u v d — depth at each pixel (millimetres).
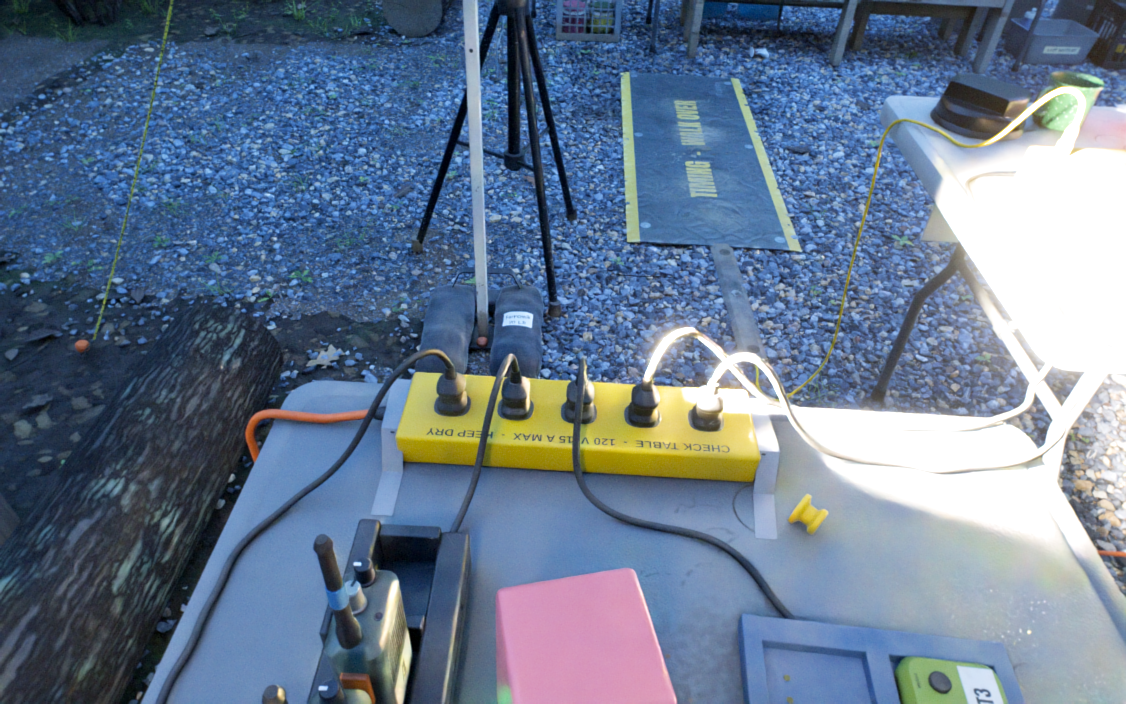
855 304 2172
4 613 1054
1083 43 3779
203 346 1534
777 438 736
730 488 686
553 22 4102
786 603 598
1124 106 1445
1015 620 594
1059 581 623
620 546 633
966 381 1939
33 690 1004
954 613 597
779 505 673
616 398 719
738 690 543
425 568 585
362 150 2811
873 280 2282
